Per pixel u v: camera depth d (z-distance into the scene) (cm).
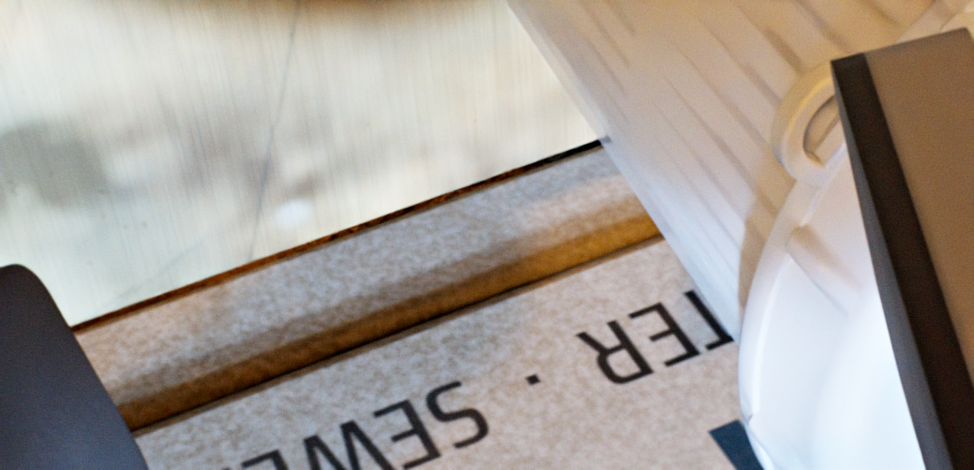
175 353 83.0
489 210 88.6
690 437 76.2
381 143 45.5
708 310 81.4
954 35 8.8
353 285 85.5
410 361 80.4
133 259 44.4
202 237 44.9
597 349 80.1
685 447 75.9
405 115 45.3
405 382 79.5
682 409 77.4
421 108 45.3
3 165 41.1
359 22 42.9
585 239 86.7
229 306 85.0
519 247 86.6
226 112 42.8
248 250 45.8
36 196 42.0
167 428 78.5
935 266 7.6
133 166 42.7
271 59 42.5
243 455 77.1
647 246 84.8
